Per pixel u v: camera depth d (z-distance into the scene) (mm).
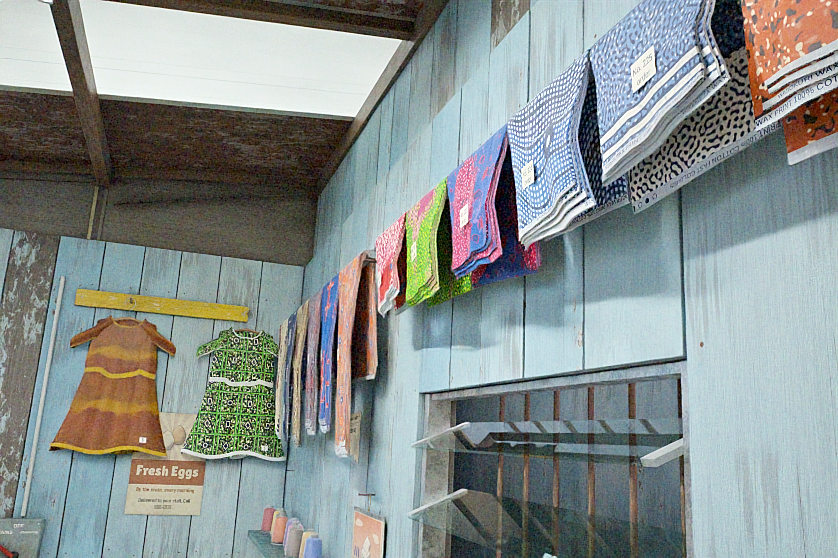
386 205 2105
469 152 1510
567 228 979
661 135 714
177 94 2551
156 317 3122
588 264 1011
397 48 2304
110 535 2898
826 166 650
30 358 2924
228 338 3149
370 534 1798
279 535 2587
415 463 1595
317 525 2452
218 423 3058
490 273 1195
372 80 2552
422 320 1668
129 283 3111
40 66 2319
